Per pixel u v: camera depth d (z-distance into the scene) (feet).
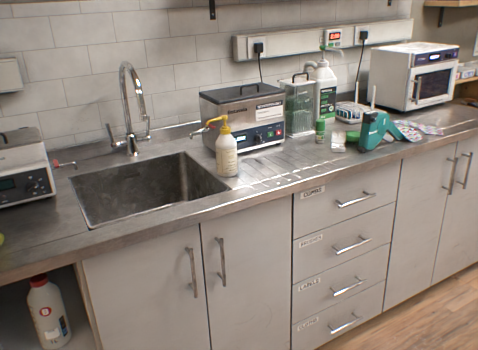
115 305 3.584
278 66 5.844
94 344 3.810
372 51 6.261
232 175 4.265
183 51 5.069
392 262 5.598
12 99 4.309
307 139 5.227
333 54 6.274
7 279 2.962
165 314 3.901
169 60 5.018
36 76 4.350
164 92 5.122
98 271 3.388
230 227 3.945
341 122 5.819
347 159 4.582
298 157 4.689
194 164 4.765
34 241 3.278
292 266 4.599
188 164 4.946
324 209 4.538
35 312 3.580
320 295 5.030
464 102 7.771
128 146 4.877
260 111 4.722
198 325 4.166
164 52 4.954
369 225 5.053
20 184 3.727
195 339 4.211
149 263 3.615
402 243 5.564
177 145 5.203
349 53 6.428
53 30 4.287
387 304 5.906
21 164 3.770
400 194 5.162
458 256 6.509
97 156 4.938
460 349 5.676
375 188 4.868
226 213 3.775
